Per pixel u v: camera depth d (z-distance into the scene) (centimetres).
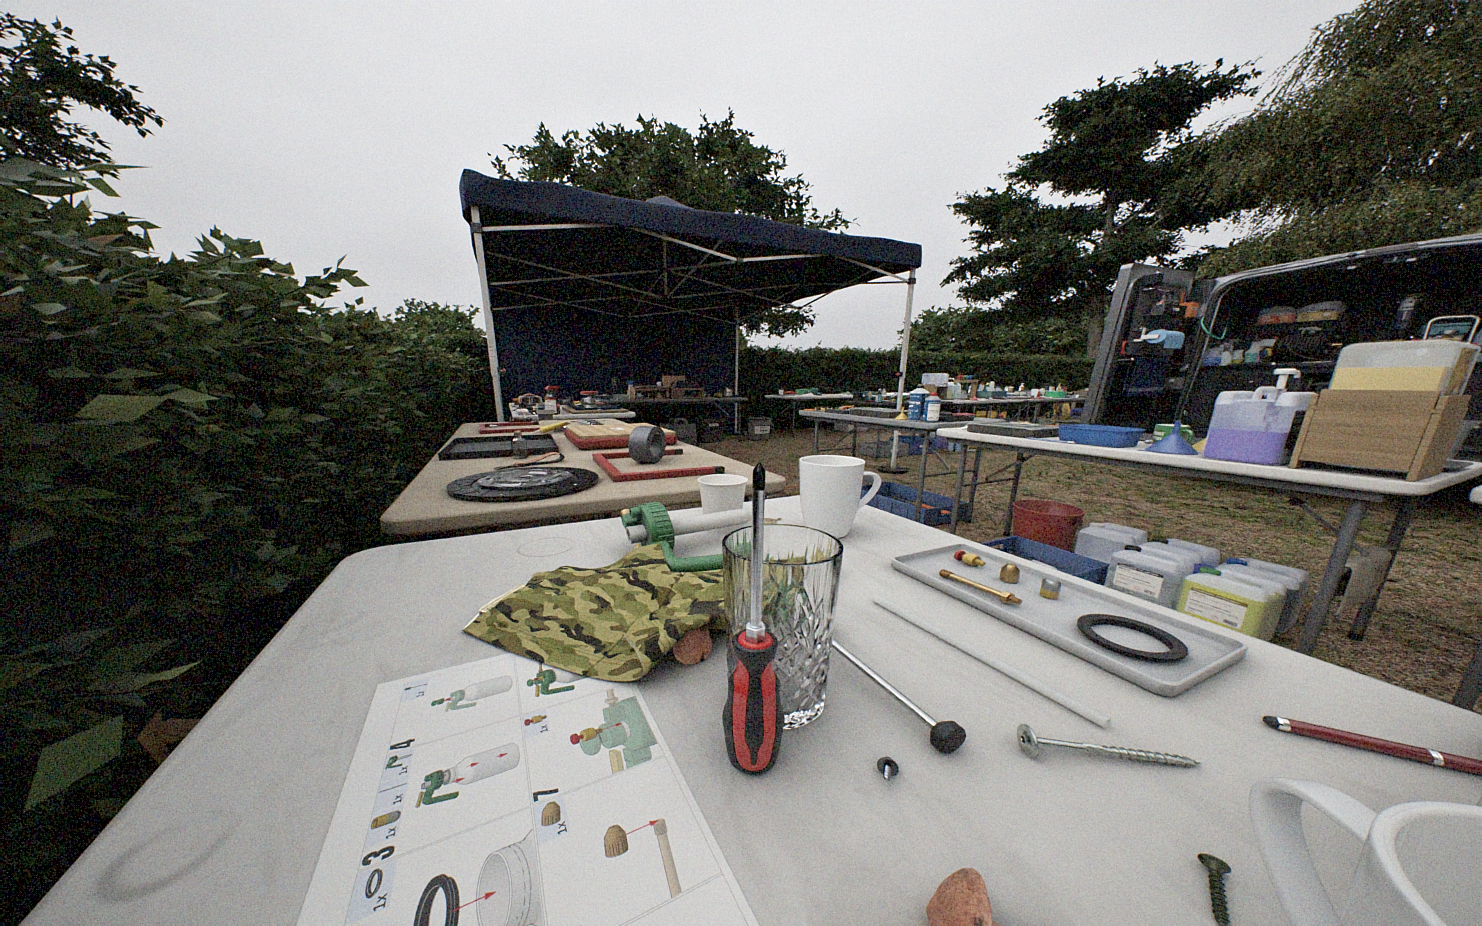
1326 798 14.0
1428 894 11.9
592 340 551.0
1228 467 120.8
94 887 19.3
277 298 74.6
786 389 713.4
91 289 43.8
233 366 67.6
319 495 93.9
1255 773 25.0
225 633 74.4
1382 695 31.2
